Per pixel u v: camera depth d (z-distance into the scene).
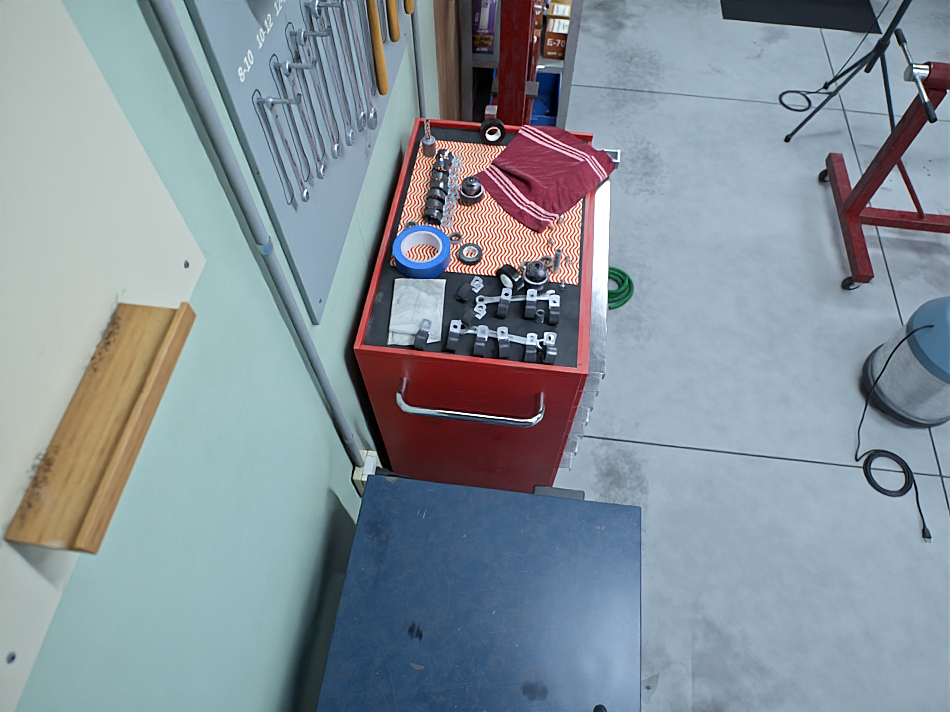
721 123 3.017
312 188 0.936
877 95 3.140
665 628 1.862
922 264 2.576
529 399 1.283
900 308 2.460
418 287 1.270
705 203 2.745
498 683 0.973
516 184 1.429
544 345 1.197
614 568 1.063
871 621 1.868
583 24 3.435
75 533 0.416
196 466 0.699
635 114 3.047
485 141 1.483
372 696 0.963
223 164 0.654
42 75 0.404
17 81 0.385
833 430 2.191
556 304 1.243
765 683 1.784
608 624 1.017
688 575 1.940
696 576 1.939
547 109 2.872
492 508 1.116
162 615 0.657
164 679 0.673
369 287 1.399
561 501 1.123
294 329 0.961
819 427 2.197
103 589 0.551
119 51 0.494
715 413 2.225
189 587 0.711
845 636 1.847
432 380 1.264
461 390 1.286
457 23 2.247
